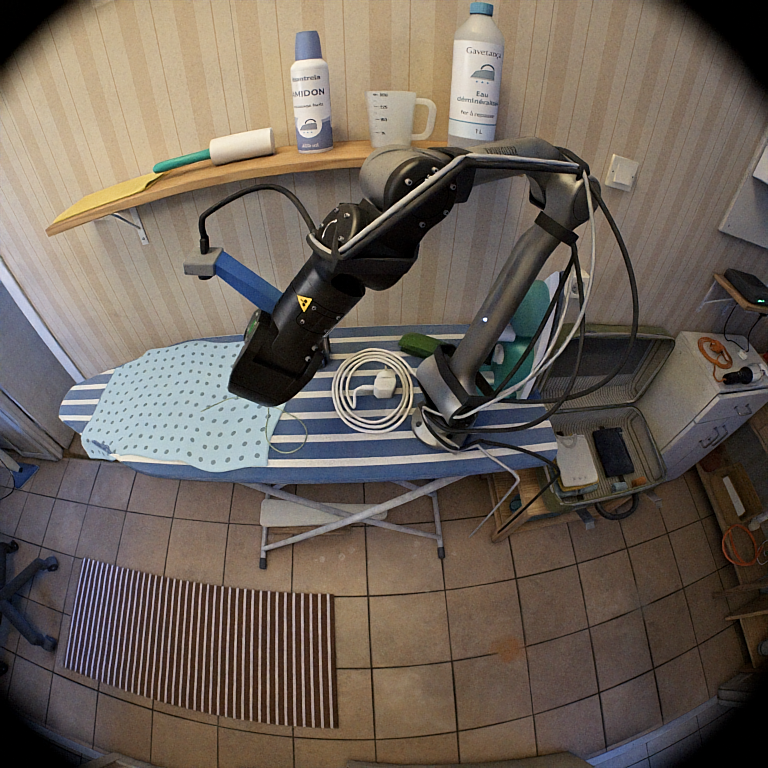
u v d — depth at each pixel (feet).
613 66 1.159
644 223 1.998
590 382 3.452
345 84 1.401
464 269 2.432
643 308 2.692
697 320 2.786
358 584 3.921
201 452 1.942
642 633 3.029
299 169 1.387
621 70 1.166
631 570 3.670
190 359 2.455
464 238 2.228
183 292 2.415
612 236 2.129
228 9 0.970
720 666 2.362
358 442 2.009
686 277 2.355
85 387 2.291
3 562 3.037
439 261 2.377
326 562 4.109
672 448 3.107
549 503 2.908
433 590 3.847
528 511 3.055
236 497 4.667
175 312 2.557
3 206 1.441
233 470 1.881
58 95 1.047
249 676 3.019
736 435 3.993
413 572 4.015
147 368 2.407
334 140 1.669
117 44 0.953
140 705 2.510
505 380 1.592
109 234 1.898
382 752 2.452
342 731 2.634
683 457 3.459
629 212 1.946
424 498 4.691
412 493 2.587
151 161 1.573
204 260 1.014
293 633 3.449
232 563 4.024
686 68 1.030
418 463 1.917
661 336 2.656
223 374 2.350
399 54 1.269
